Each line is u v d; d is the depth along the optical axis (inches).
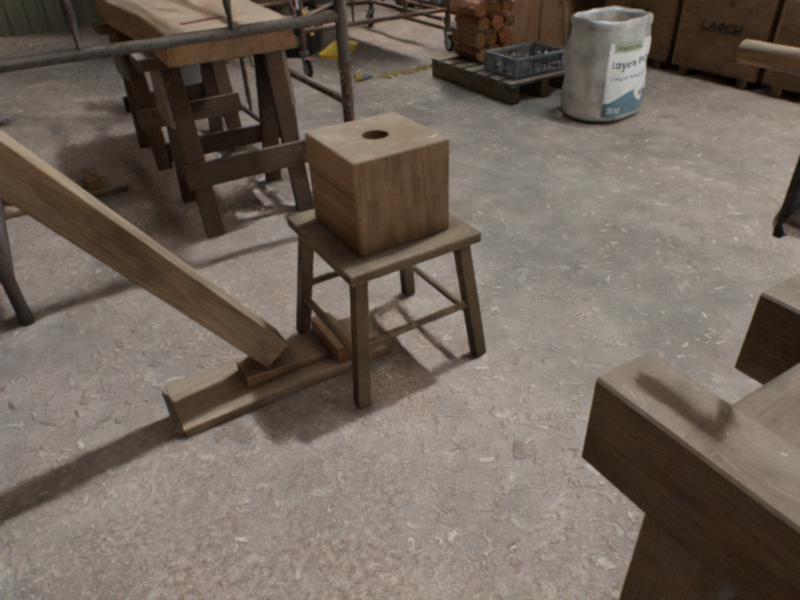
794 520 23.48
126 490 56.09
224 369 67.77
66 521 53.54
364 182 54.06
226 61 120.19
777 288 36.28
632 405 28.93
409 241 60.16
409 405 63.81
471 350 70.00
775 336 36.07
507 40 160.27
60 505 54.99
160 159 118.68
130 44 69.51
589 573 47.86
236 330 60.45
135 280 52.07
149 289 53.19
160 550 50.84
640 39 123.39
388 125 60.33
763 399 31.02
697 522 27.66
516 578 47.74
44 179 44.40
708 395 29.18
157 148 117.89
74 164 123.56
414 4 235.13
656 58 164.69
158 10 93.17
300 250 67.35
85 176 109.95
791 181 27.13
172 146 98.53
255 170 95.61
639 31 122.28
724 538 26.57
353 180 53.54
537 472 56.10
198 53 80.42
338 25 81.16
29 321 77.90
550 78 147.60
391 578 48.09
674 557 30.08
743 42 27.28
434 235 61.15
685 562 29.51
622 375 30.54
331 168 56.85
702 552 28.01
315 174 60.85
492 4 151.19
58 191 45.31
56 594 48.03
